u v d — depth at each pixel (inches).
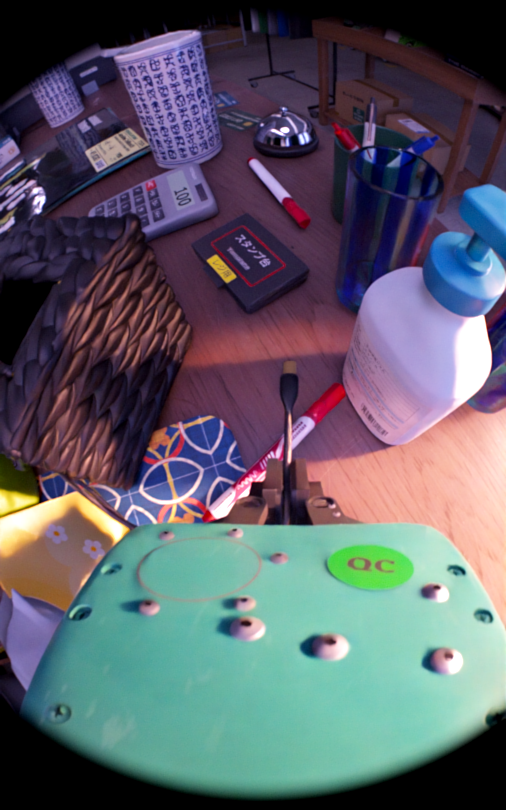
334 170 10.66
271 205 13.33
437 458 9.84
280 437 10.08
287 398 7.06
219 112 16.75
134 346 8.24
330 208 13.03
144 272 7.55
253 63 89.66
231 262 11.77
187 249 12.97
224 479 10.17
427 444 9.99
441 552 3.09
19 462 10.01
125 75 9.08
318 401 10.25
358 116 57.37
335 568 2.91
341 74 81.38
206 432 10.62
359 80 53.33
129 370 8.38
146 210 13.13
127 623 2.18
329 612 2.31
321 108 62.62
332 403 10.27
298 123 12.97
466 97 29.62
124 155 15.30
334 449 10.24
